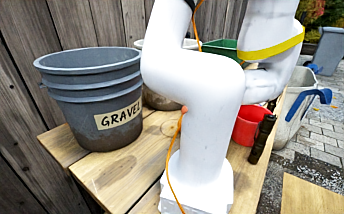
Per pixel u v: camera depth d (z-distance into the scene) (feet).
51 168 2.073
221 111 0.616
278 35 0.856
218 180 0.905
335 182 4.035
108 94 1.136
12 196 1.799
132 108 1.365
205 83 0.597
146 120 1.878
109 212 1.026
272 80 1.053
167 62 0.711
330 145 5.191
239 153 1.427
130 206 1.034
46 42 1.620
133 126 1.467
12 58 1.471
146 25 2.608
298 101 3.987
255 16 0.862
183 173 0.921
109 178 1.208
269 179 4.105
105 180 1.193
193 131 0.717
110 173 1.247
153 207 1.025
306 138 5.503
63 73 0.971
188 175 0.885
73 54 1.522
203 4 3.803
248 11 0.904
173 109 2.037
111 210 1.008
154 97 1.977
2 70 1.425
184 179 0.914
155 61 0.754
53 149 1.467
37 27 1.527
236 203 1.044
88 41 1.951
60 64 1.428
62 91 1.080
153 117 1.933
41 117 1.864
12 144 1.656
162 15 0.772
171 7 0.774
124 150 1.462
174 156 1.078
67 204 2.452
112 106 1.208
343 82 10.154
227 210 0.839
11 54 1.438
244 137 1.430
